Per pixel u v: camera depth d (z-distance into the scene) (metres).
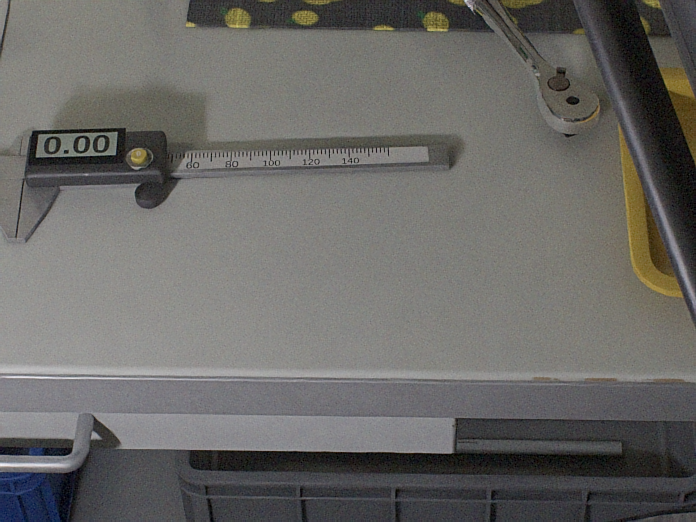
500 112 0.914
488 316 0.827
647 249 0.826
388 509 1.338
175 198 0.880
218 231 0.865
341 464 1.450
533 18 0.956
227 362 0.814
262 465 1.451
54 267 0.853
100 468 1.466
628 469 1.440
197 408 0.829
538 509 1.331
